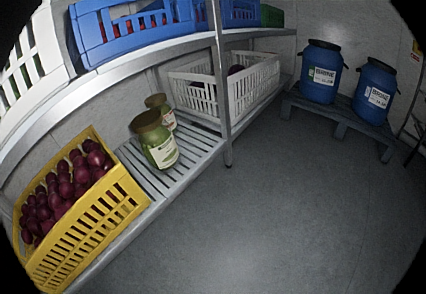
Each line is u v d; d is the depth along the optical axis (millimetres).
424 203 296
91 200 285
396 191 471
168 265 474
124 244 388
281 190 665
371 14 412
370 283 234
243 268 450
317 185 648
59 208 264
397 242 285
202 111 764
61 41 296
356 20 546
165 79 813
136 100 726
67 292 187
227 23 419
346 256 376
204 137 685
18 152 109
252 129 1004
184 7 282
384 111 572
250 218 593
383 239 343
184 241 547
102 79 215
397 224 348
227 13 396
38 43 86
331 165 714
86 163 455
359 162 686
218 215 620
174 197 521
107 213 337
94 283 366
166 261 486
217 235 557
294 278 384
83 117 526
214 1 308
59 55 133
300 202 605
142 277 429
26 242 169
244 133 983
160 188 513
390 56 498
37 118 133
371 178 591
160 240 552
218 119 714
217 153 643
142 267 462
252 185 707
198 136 695
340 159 731
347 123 733
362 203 514
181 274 447
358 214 485
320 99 859
